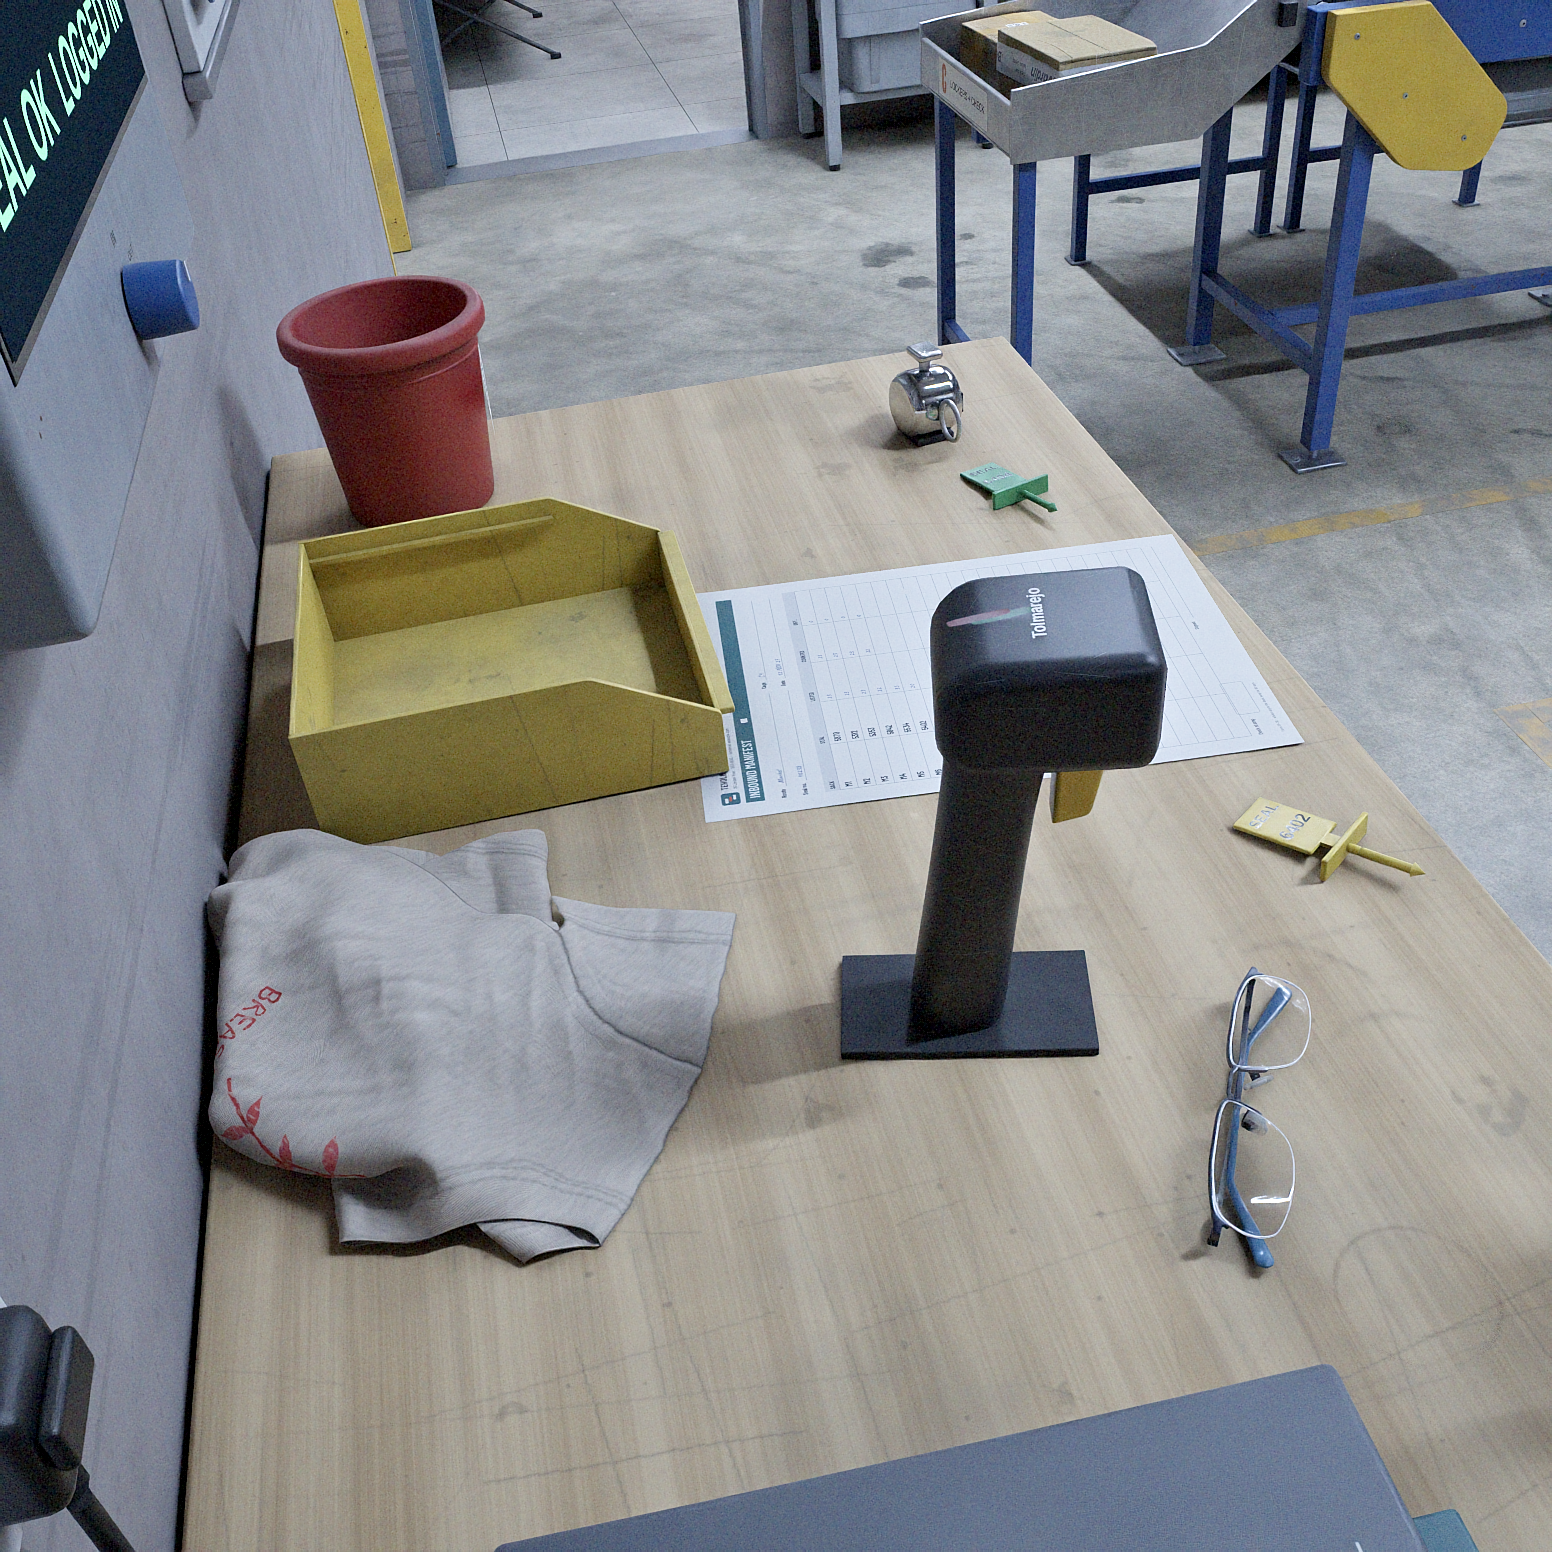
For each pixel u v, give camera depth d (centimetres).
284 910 67.4
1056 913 68.0
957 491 98.5
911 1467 34.0
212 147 112.9
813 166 445.7
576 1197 57.7
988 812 55.5
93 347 51.3
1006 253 380.9
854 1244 55.6
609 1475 49.5
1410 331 329.0
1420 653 237.5
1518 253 358.8
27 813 49.6
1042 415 106.0
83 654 58.8
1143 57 239.8
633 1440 50.4
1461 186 384.4
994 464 100.2
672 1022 64.1
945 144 282.7
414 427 94.4
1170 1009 63.2
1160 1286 53.3
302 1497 49.6
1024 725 50.9
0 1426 32.8
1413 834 70.3
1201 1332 51.8
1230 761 75.4
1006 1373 51.2
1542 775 213.0
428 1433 51.1
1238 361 323.2
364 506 98.8
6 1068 43.9
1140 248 377.2
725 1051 63.2
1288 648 241.0
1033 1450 34.1
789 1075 62.0
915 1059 62.1
